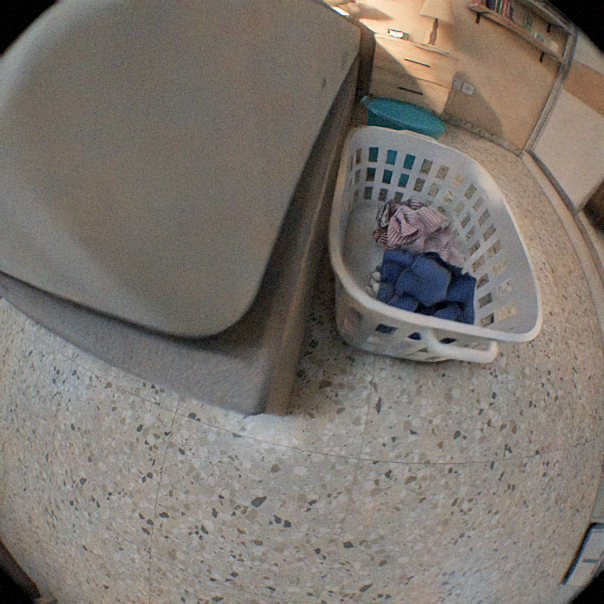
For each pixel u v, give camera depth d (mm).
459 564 285
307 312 517
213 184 76
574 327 556
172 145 52
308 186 256
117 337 178
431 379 504
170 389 168
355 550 341
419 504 382
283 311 200
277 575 311
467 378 502
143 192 54
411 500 388
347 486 410
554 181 863
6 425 356
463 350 262
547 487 334
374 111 570
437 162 541
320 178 273
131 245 66
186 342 178
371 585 290
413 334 429
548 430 416
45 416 414
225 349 177
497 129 1077
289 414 476
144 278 84
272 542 352
